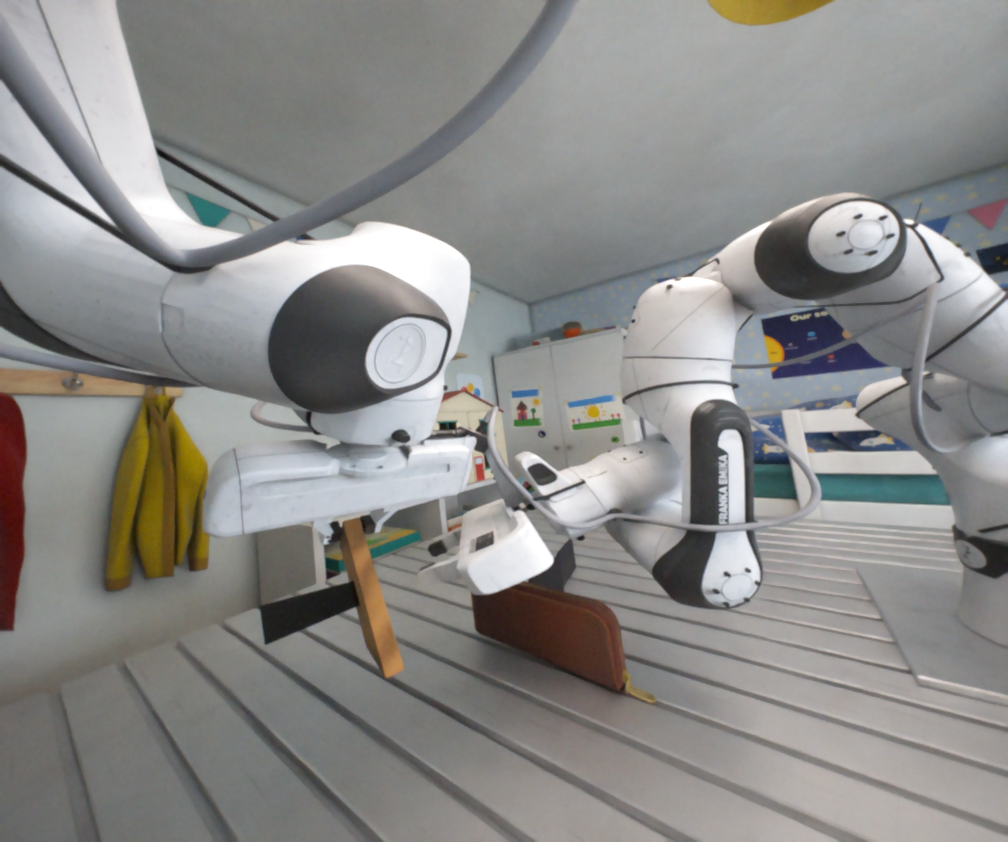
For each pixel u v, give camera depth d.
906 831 0.224
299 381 0.133
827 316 1.695
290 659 0.448
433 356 0.195
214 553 0.972
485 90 0.094
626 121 1.070
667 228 1.703
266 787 0.283
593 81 0.936
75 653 0.762
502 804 0.257
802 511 0.297
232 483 0.217
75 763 0.329
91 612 0.787
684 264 2.044
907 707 0.313
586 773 0.275
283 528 0.947
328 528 0.295
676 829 0.235
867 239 0.266
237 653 0.469
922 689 0.331
